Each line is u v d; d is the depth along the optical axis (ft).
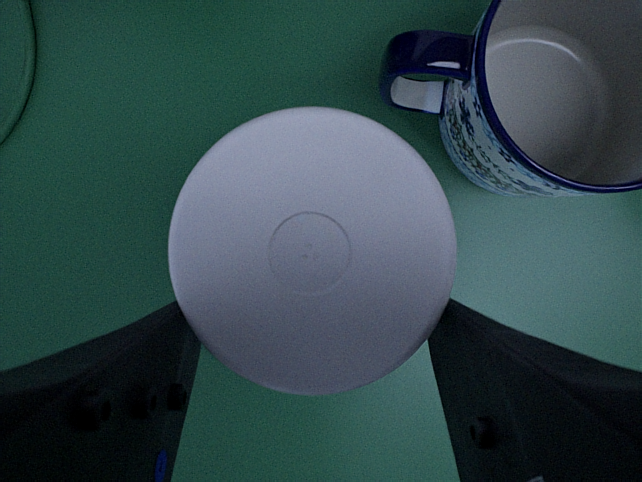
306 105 0.888
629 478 0.183
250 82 0.892
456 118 0.713
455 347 0.383
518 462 0.279
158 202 0.913
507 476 0.295
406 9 0.870
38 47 0.909
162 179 0.910
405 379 0.905
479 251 0.885
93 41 0.903
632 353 0.880
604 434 0.198
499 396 0.302
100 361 0.268
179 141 0.904
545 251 0.879
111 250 0.922
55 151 0.918
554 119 0.846
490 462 0.321
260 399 0.922
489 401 0.319
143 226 0.917
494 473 0.315
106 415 0.247
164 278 0.920
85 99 0.910
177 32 0.894
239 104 0.895
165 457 0.367
